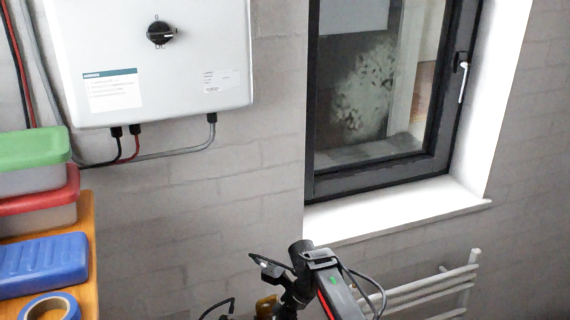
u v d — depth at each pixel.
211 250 1.225
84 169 0.993
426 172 1.612
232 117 1.066
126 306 1.207
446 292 1.560
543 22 1.283
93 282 0.649
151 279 1.196
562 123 1.522
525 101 1.406
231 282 1.305
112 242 1.102
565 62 1.392
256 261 1.059
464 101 1.547
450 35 1.409
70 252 0.652
